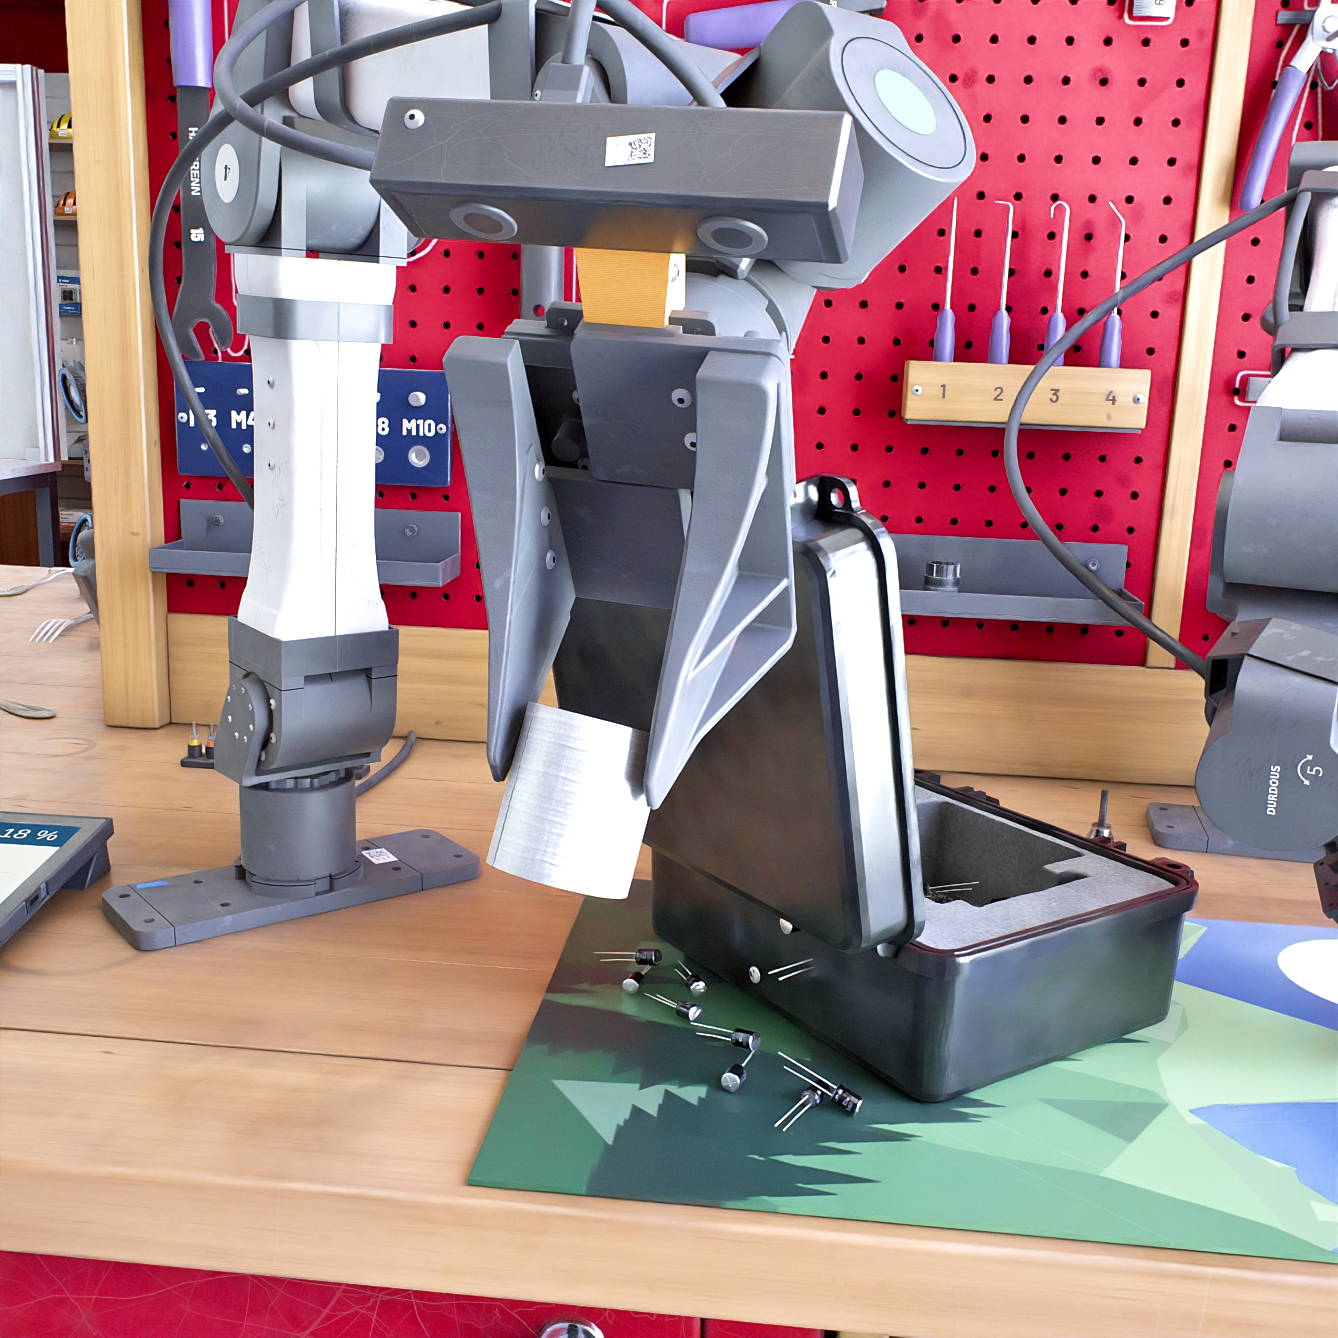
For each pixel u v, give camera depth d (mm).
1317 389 588
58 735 1090
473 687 1103
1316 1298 493
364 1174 532
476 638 1094
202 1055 615
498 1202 519
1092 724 1062
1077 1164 551
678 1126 567
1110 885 658
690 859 625
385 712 755
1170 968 659
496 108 364
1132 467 1023
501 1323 552
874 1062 607
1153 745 1061
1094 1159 555
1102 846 704
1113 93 970
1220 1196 534
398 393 1046
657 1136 559
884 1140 563
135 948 719
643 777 403
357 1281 529
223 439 1066
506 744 411
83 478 6229
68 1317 571
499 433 398
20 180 3842
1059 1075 620
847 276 444
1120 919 621
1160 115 970
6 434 3988
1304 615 573
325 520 708
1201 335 995
